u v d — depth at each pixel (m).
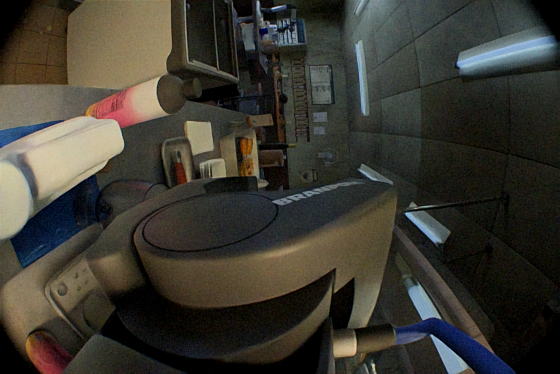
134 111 0.194
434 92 1.120
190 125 0.529
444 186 1.151
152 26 0.481
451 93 0.932
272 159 1.292
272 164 1.311
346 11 2.636
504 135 0.561
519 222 0.477
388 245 0.071
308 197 0.058
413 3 0.962
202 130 0.606
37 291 0.096
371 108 2.540
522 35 0.246
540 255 0.316
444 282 0.292
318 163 4.261
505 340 0.348
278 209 0.050
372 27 1.880
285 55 3.646
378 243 0.057
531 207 0.408
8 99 0.065
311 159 4.250
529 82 0.322
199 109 0.602
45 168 0.056
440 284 0.291
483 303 0.614
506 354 0.135
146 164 0.362
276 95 3.609
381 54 1.866
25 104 0.093
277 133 4.156
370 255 0.055
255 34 1.801
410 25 1.138
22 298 0.070
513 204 0.526
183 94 0.198
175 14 0.465
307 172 4.338
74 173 0.074
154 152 0.389
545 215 0.320
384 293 0.585
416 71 1.287
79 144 0.076
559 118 0.209
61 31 0.432
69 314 0.130
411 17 1.075
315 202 0.054
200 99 1.492
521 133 0.445
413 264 0.396
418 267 0.371
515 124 0.474
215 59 0.811
